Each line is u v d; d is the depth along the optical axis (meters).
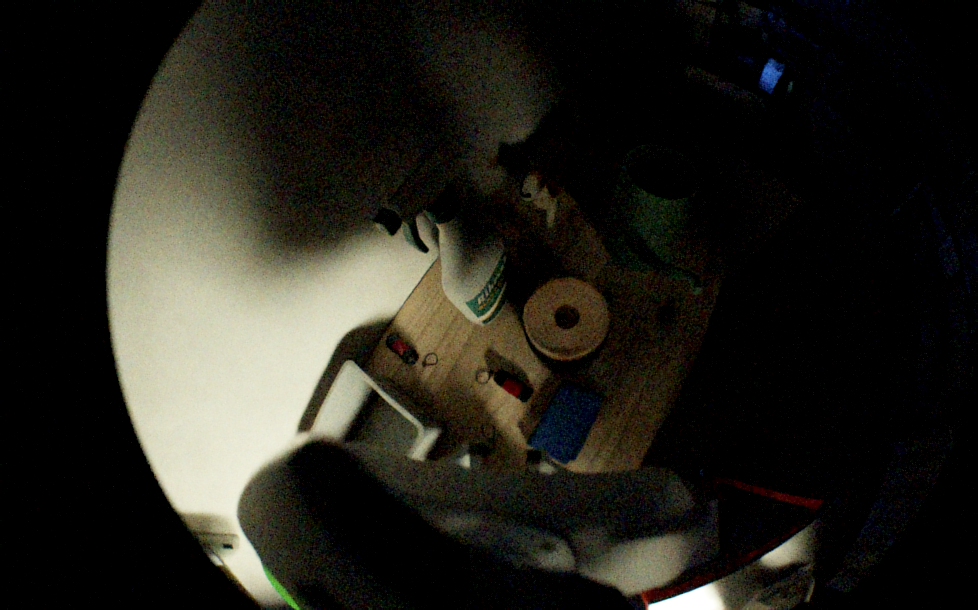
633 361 0.401
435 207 0.246
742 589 0.188
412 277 0.455
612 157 0.565
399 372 0.408
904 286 0.886
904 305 0.885
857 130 2.180
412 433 0.364
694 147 0.661
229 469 0.143
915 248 1.220
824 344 1.147
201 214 0.110
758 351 1.196
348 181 0.268
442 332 0.433
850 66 1.734
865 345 1.078
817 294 1.279
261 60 0.099
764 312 1.276
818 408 1.001
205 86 0.057
